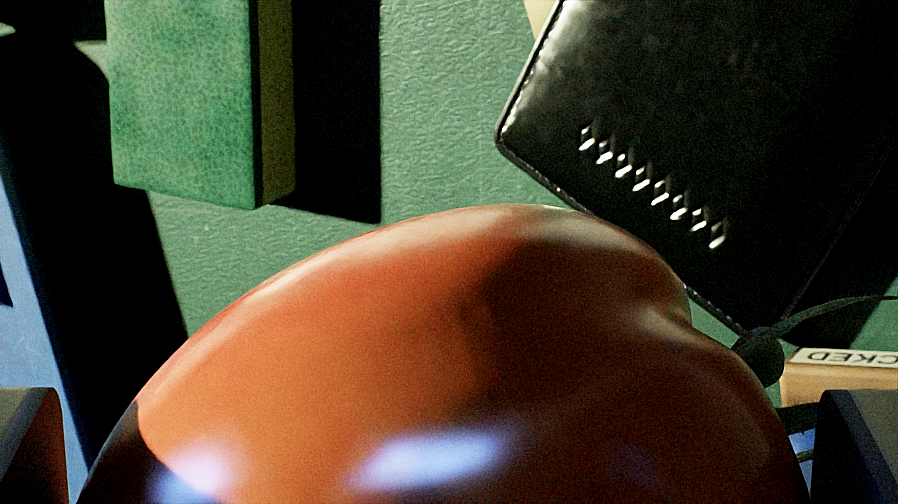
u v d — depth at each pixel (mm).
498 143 500
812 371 456
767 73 445
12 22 595
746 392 141
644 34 463
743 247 463
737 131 454
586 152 482
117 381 619
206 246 579
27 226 612
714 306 474
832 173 444
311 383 136
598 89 475
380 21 518
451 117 514
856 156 440
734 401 139
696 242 470
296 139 546
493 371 135
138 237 594
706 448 135
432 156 522
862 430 143
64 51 587
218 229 574
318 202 549
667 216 473
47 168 607
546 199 505
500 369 135
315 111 539
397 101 523
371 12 518
